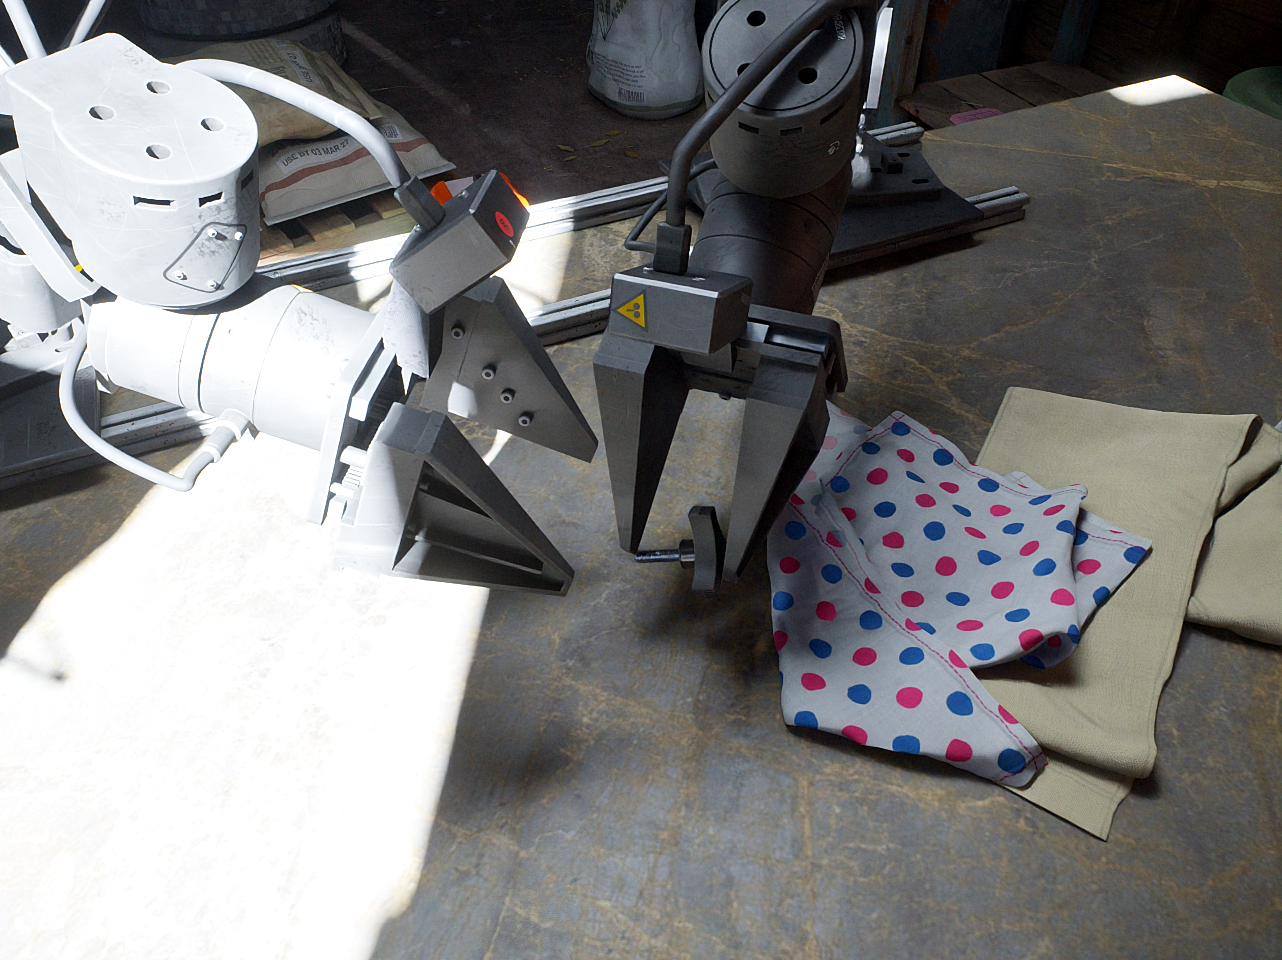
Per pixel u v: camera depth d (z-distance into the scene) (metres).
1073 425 0.552
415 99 2.833
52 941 0.366
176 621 0.478
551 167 2.485
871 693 0.424
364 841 0.392
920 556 0.490
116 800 0.408
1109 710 0.425
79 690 0.449
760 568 0.496
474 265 0.331
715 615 0.474
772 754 0.417
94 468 0.563
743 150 0.367
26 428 0.550
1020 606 0.447
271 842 0.393
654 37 2.528
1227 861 0.379
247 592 0.491
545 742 0.424
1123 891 0.371
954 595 0.467
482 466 0.353
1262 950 0.354
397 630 0.471
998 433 0.561
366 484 0.334
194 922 0.370
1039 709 0.414
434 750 0.422
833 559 0.480
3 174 0.310
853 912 0.367
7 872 0.386
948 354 0.628
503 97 2.831
